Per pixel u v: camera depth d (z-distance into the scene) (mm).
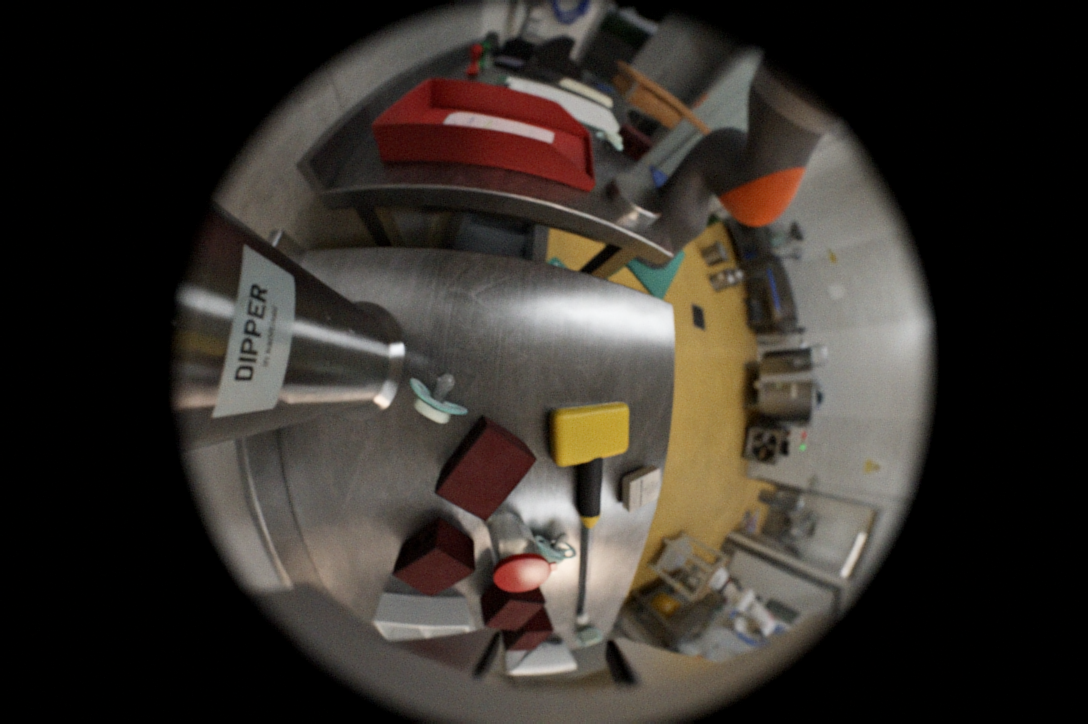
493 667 144
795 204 1336
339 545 115
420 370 179
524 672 109
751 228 2217
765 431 1881
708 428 1734
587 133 230
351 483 138
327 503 120
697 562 1044
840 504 1720
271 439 91
